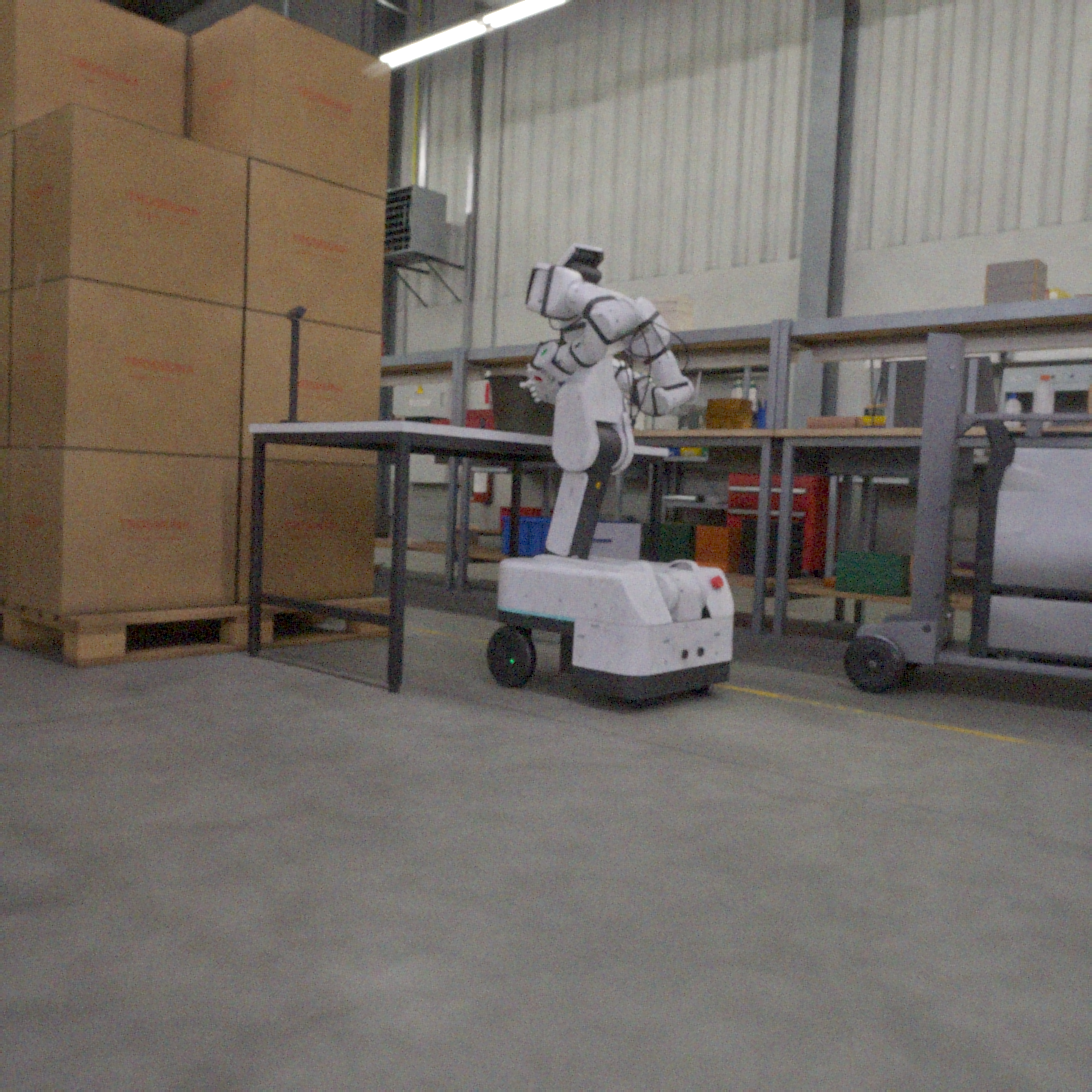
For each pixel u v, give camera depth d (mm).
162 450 3319
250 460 3562
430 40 7783
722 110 8032
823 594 4308
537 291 2897
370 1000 1166
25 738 2229
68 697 2649
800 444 4324
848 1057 1090
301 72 3611
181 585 3401
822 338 4387
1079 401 6067
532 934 1358
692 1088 1020
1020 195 6546
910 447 4335
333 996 1171
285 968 1233
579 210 8966
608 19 8774
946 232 6846
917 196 6973
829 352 4436
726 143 7968
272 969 1229
